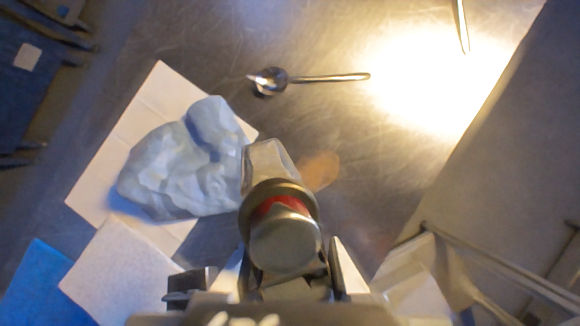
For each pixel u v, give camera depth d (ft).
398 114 1.174
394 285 3.265
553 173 3.830
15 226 4.633
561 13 3.816
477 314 3.930
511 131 3.881
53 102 4.561
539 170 3.847
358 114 1.190
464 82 1.148
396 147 1.175
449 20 1.153
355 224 1.192
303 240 0.276
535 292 1.945
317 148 1.207
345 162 1.196
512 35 1.129
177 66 1.268
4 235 4.653
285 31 1.219
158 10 1.276
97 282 1.248
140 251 1.238
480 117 3.920
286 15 1.219
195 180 1.101
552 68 3.828
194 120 1.171
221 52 1.248
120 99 1.295
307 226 0.270
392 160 1.176
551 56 3.829
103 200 1.304
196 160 1.176
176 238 1.269
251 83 1.235
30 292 1.328
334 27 1.199
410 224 4.016
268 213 0.260
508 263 2.298
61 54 3.874
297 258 0.283
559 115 3.821
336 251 0.359
